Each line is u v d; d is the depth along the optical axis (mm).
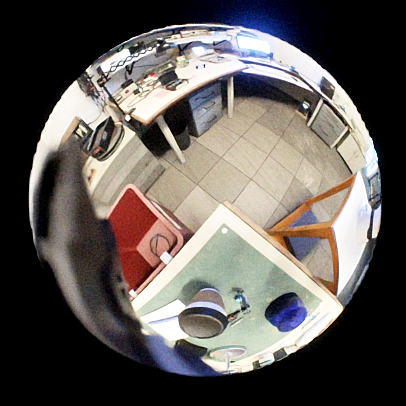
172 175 1268
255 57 718
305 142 1194
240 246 225
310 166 1127
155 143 1388
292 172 1140
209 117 1157
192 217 1161
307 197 1068
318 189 1065
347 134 657
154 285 226
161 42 222
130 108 586
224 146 1275
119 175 841
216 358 135
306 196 1071
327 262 858
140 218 498
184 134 1094
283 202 1094
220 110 1193
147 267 540
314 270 880
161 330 183
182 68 675
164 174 1281
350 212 233
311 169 1119
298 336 106
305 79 593
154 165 1117
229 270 217
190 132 1295
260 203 1119
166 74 494
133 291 275
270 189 1134
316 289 170
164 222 314
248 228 233
